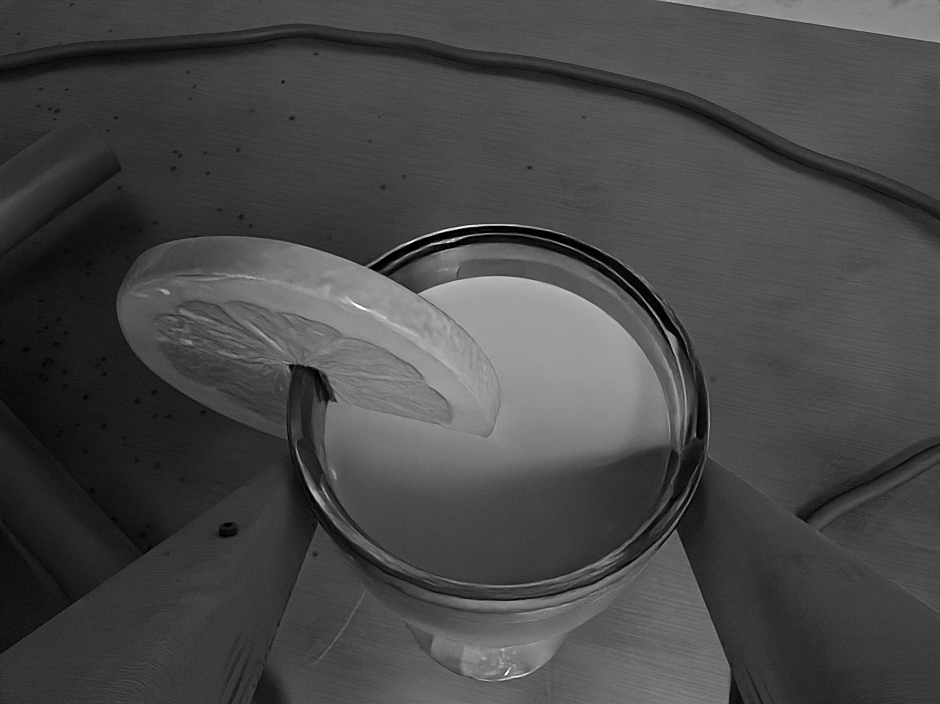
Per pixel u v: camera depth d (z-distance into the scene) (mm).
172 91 406
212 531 114
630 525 142
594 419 153
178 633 90
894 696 77
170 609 93
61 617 92
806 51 414
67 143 340
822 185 372
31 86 408
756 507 120
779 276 349
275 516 124
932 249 355
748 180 374
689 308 342
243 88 406
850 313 340
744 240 358
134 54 418
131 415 321
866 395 322
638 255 355
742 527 114
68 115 399
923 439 313
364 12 432
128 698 78
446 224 364
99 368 332
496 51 416
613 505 145
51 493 259
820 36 419
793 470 307
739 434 315
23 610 212
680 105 395
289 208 370
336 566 292
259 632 115
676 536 296
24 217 335
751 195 370
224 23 429
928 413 318
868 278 348
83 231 365
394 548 141
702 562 131
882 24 414
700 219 364
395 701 270
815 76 405
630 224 363
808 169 377
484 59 406
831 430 315
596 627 281
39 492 256
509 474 148
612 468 148
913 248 355
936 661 82
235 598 104
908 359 329
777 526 114
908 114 393
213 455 313
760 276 349
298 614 284
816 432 315
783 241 358
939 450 303
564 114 395
